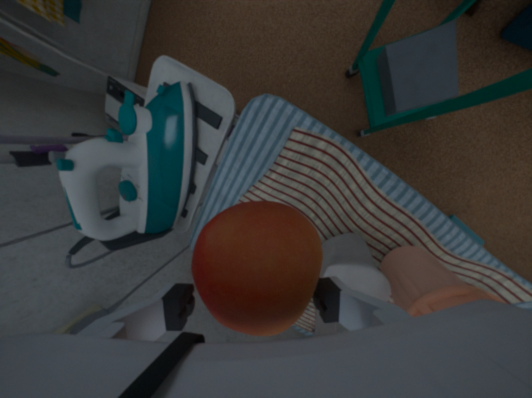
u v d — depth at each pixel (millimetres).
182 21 929
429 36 425
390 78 511
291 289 53
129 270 343
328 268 145
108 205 438
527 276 773
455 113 671
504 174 670
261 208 71
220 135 237
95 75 958
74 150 135
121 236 237
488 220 758
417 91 491
